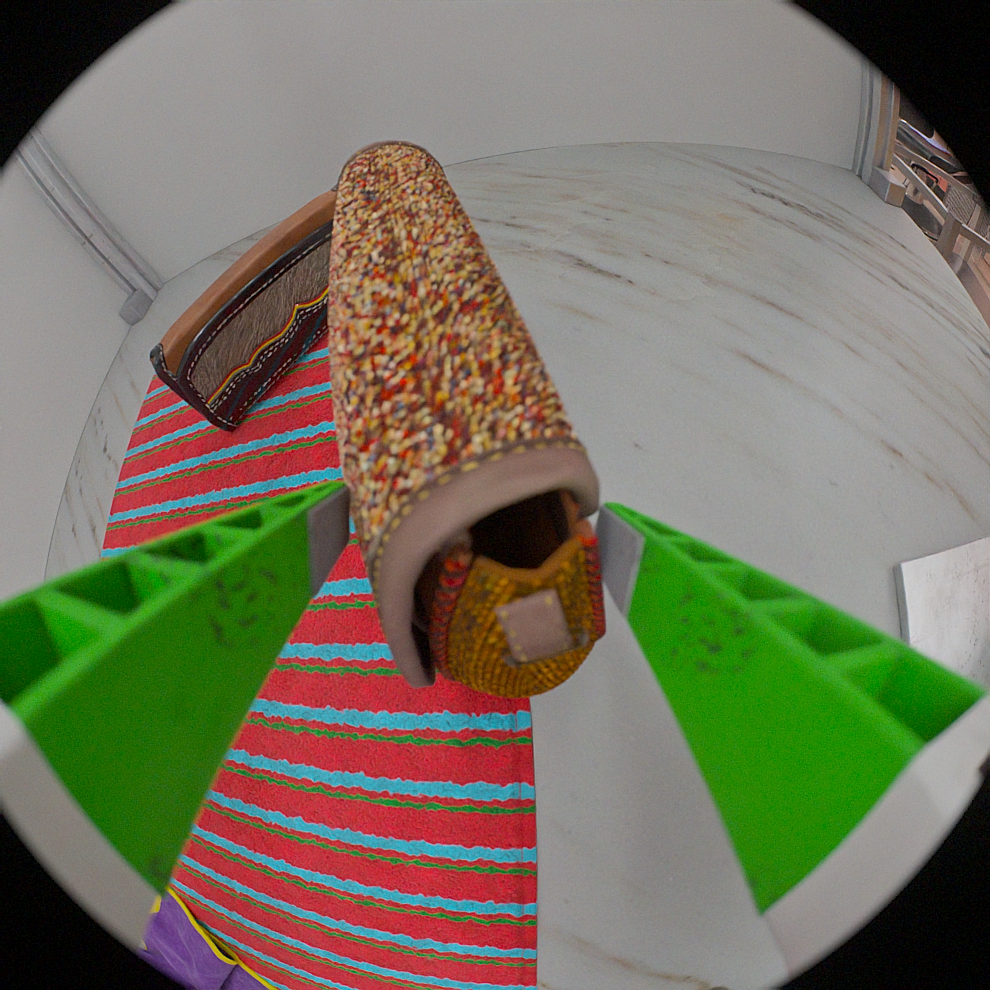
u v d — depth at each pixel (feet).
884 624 0.495
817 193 0.918
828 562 0.572
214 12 0.483
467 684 0.431
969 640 0.378
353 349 0.270
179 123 0.914
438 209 0.323
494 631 0.276
